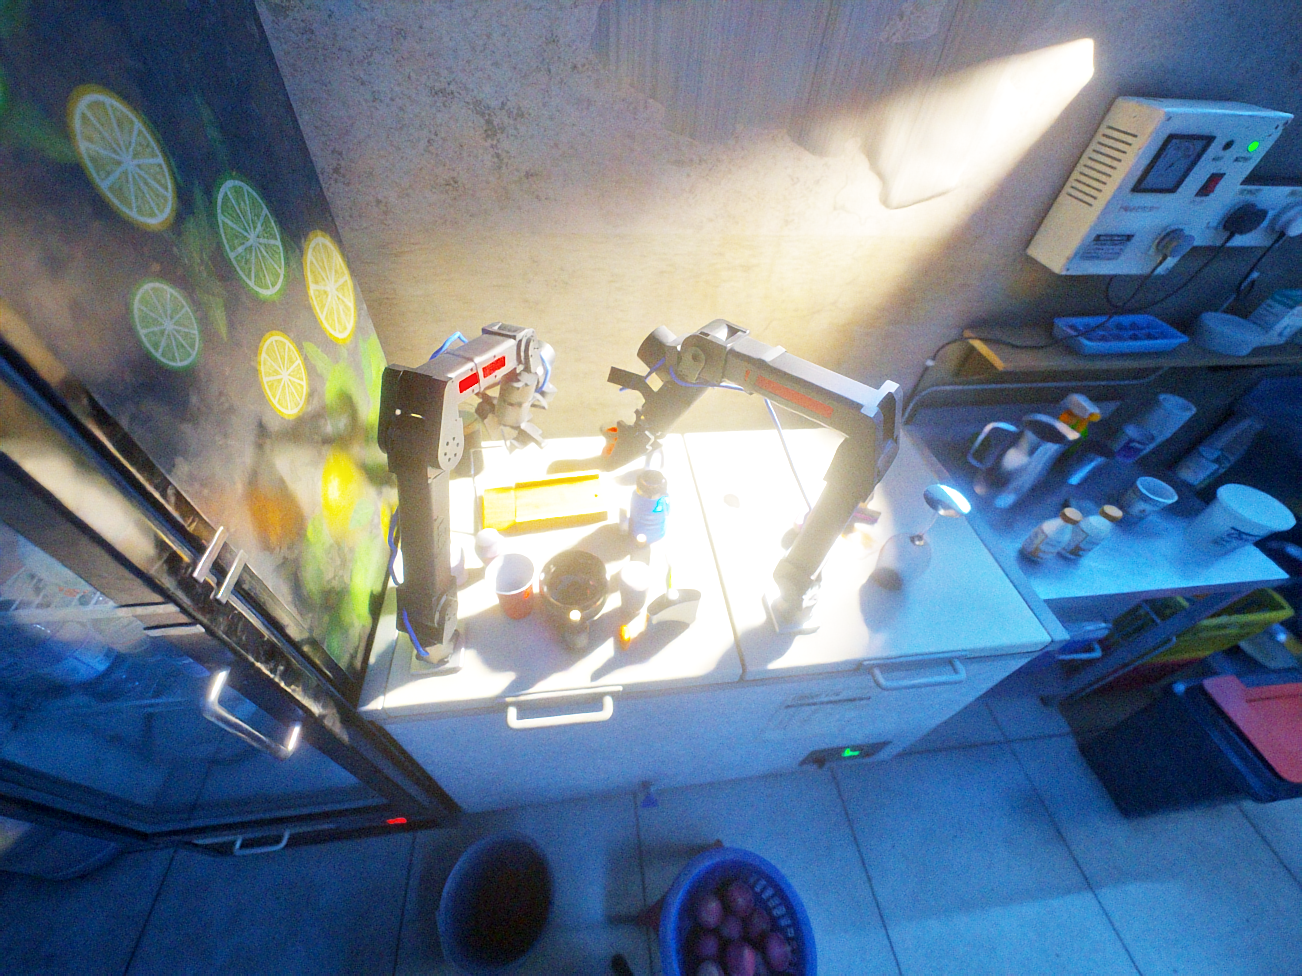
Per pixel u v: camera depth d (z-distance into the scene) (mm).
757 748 1224
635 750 1114
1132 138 865
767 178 920
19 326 340
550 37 745
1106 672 1509
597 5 726
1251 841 1465
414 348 1079
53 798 839
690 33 760
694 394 746
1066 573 1090
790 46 784
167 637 498
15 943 1185
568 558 894
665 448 1201
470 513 1034
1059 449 1082
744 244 1003
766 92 823
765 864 1102
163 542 450
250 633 559
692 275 1036
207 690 529
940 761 1568
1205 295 1230
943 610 938
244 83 597
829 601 938
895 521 1082
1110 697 1738
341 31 714
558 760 1099
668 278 1035
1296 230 1033
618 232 957
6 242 334
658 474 941
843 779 1518
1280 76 900
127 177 430
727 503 1087
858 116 865
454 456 655
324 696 706
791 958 1042
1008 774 1553
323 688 707
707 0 735
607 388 1216
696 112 831
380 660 815
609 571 957
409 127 802
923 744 1599
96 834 939
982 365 1238
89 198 394
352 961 1195
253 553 567
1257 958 1287
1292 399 1520
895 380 1307
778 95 828
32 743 831
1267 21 838
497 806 1330
